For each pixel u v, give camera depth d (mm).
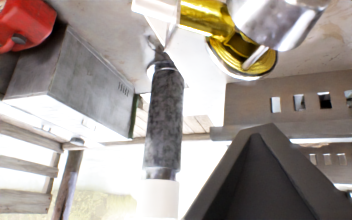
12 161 3042
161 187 1362
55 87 1273
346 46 240
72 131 1715
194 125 2783
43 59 1340
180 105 1615
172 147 1468
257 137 70
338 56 254
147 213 1318
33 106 1346
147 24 1368
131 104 1952
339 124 238
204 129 2925
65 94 1329
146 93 2104
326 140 244
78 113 1407
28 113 1428
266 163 62
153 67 1712
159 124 1512
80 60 1462
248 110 285
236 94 300
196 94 343
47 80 1259
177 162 1464
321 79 276
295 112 268
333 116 254
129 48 1569
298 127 248
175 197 1385
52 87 1255
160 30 231
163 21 220
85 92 1473
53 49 1346
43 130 1610
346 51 247
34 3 1195
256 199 54
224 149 297
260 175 60
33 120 1547
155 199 1337
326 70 277
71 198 3594
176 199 1389
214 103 367
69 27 1409
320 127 242
